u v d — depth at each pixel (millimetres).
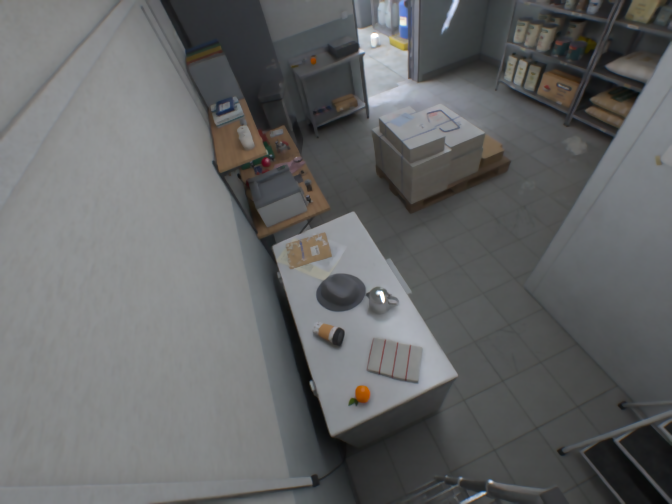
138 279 577
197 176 1301
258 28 3373
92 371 392
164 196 864
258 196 2123
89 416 361
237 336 970
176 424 509
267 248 2371
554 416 1794
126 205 645
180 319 668
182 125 1412
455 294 2414
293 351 1752
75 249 452
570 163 3038
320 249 1869
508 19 4059
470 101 4119
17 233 368
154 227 728
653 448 1296
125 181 682
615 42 3028
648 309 1449
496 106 3922
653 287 1385
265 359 1159
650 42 2767
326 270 1763
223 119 2045
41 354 336
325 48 3914
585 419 1754
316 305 1633
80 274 441
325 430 1692
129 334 490
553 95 3445
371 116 4394
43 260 389
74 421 341
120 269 537
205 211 1201
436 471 1749
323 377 1388
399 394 1280
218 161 1789
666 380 1501
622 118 2906
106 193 590
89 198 533
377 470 1809
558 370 1939
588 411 1774
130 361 467
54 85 535
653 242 1308
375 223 3067
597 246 1581
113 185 627
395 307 1533
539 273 2099
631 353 1639
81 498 300
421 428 1898
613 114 2968
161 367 535
